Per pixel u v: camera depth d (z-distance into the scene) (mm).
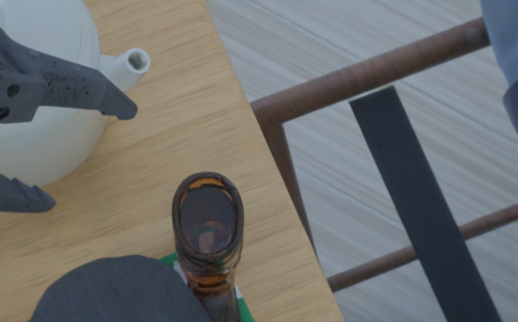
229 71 756
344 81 1187
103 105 583
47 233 726
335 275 1537
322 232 1665
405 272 1652
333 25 1747
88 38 674
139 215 730
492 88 1726
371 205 1677
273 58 1732
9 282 718
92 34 678
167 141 743
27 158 685
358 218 1671
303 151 1695
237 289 718
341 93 1188
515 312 1641
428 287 1647
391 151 1185
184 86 753
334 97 1188
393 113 1193
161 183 736
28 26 659
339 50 1738
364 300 1641
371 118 1191
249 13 1749
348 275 1535
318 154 1695
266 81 1722
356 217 1672
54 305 711
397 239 1664
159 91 752
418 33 1746
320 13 1752
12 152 673
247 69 1726
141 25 763
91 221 729
